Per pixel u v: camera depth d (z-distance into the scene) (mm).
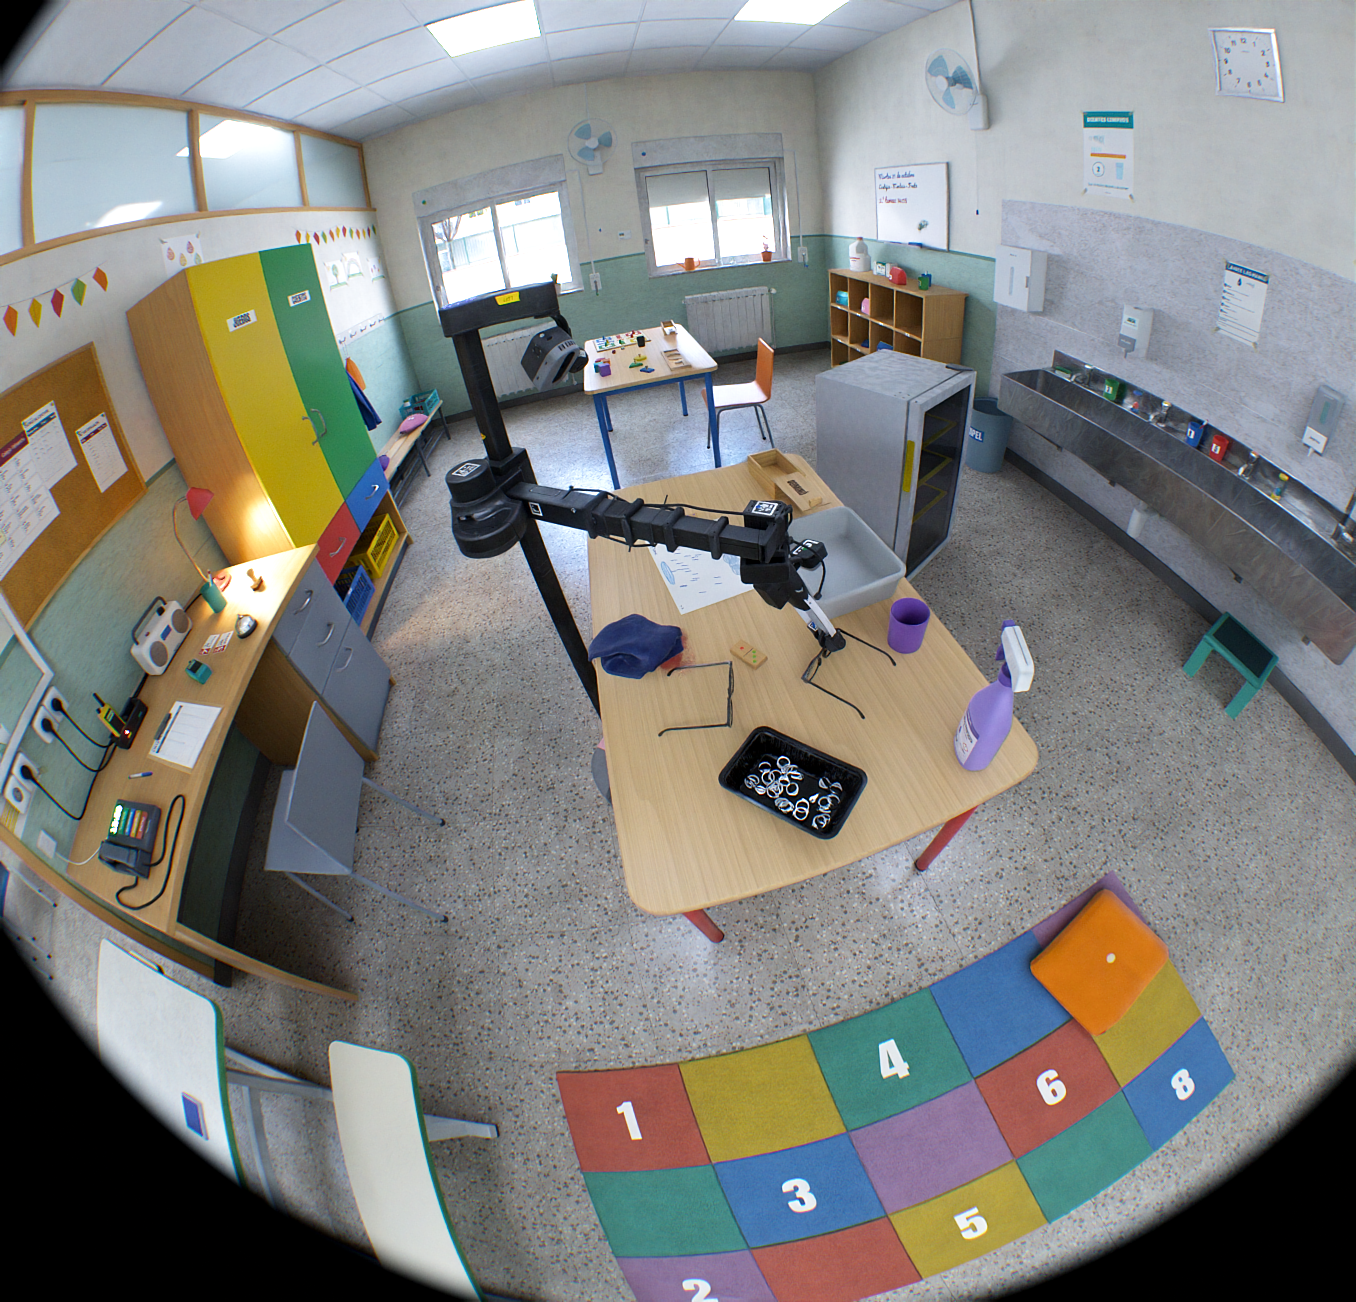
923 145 2640
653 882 573
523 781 1390
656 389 4407
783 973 857
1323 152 483
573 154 3491
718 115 3603
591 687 1216
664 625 1008
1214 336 1280
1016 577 1977
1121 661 1484
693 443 3380
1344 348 705
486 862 1129
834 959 874
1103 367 1932
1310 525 934
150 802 445
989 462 2681
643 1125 476
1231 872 664
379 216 3216
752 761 732
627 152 3605
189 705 719
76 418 587
